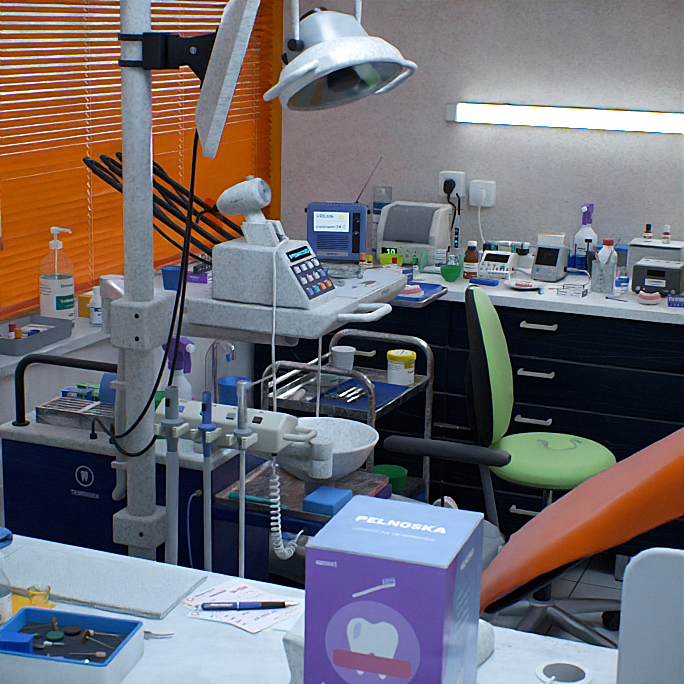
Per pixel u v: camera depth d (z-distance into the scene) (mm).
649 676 1440
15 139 3542
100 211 3966
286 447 2449
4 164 3518
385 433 4410
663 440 3041
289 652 1643
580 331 4094
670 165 4459
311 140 4921
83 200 3873
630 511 2721
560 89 4543
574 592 4171
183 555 2680
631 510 2721
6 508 2824
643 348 4032
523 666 1742
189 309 2878
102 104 3912
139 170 2456
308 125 4913
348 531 1487
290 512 2577
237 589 1947
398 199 4842
